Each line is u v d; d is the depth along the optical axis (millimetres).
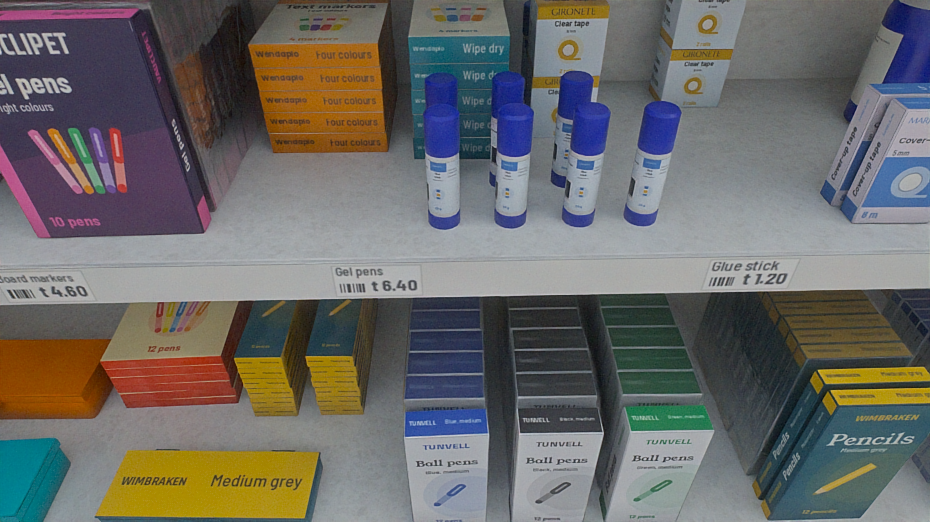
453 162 433
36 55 373
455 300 633
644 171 441
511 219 462
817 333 554
